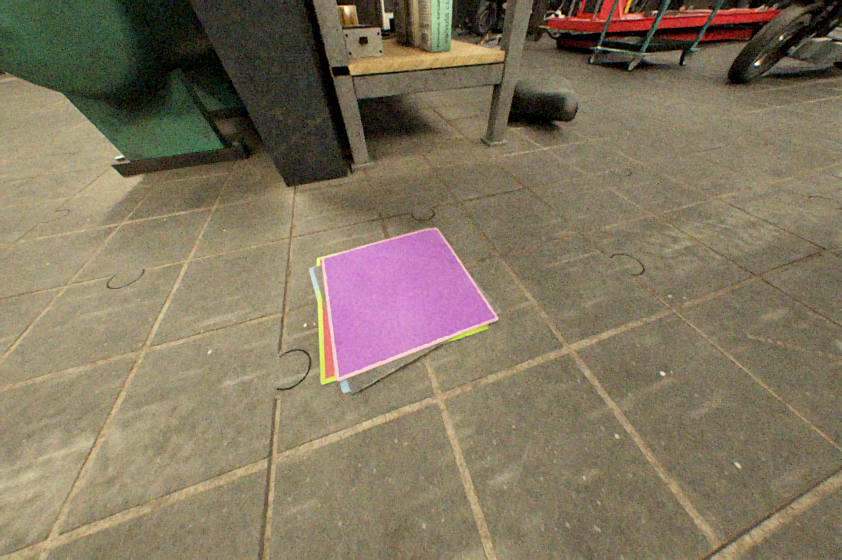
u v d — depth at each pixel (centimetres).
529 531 18.0
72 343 29.3
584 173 55.0
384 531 18.2
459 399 24.1
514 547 17.5
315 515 18.9
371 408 23.8
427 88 52.1
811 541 17.3
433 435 22.2
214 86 82.6
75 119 93.6
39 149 73.0
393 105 95.9
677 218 42.9
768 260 35.6
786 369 25.3
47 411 24.3
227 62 37.3
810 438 21.3
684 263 35.6
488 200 48.2
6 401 25.0
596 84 111.1
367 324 29.5
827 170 53.0
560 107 66.3
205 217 46.6
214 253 39.7
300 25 36.9
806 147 61.0
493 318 29.8
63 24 36.1
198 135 58.6
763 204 45.1
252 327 30.2
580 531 17.9
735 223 41.5
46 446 22.3
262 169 60.1
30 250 41.3
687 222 42.0
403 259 36.9
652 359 26.3
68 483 20.5
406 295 32.3
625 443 21.4
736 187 49.2
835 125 70.4
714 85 104.7
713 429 22.0
